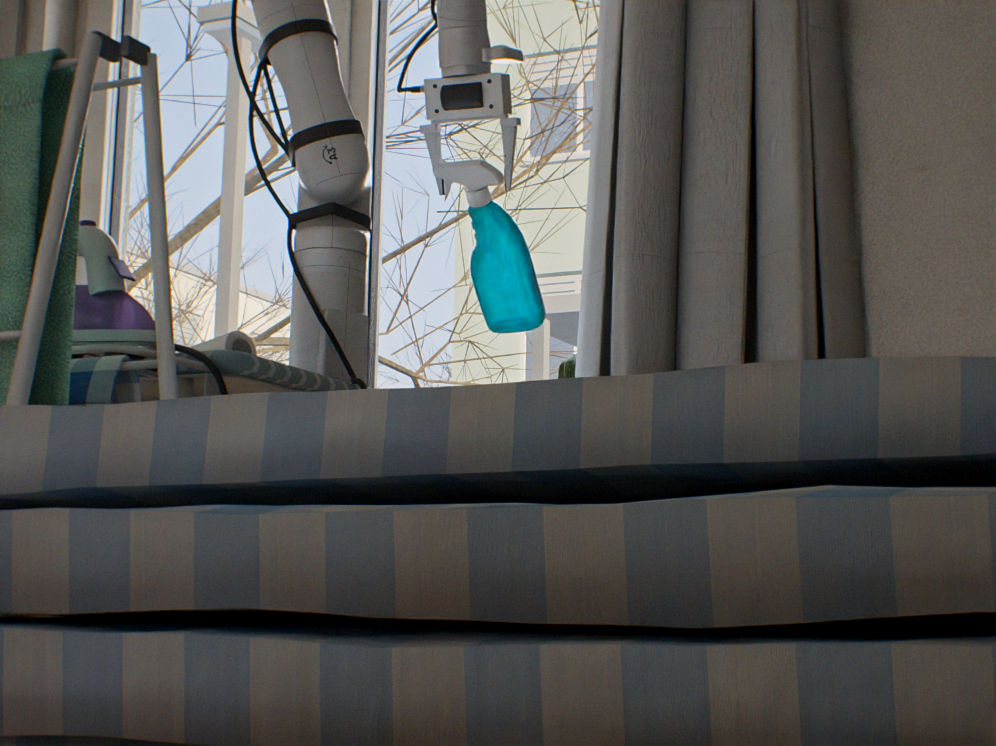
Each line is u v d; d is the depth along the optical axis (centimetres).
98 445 63.9
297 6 206.5
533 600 48.0
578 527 47.4
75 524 55.5
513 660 47.5
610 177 267.9
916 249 259.5
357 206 210.7
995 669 41.8
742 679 44.5
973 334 253.6
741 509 45.3
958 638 43.7
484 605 48.7
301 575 51.7
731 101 262.3
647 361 255.6
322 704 50.5
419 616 49.7
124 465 63.1
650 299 257.5
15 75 133.7
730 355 255.3
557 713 46.9
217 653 52.1
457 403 57.8
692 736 45.1
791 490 48.1
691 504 45.9
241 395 61.6
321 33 207.2
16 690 55.7
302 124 204.3
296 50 205.8
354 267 204.0
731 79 262.9
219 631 54.2
